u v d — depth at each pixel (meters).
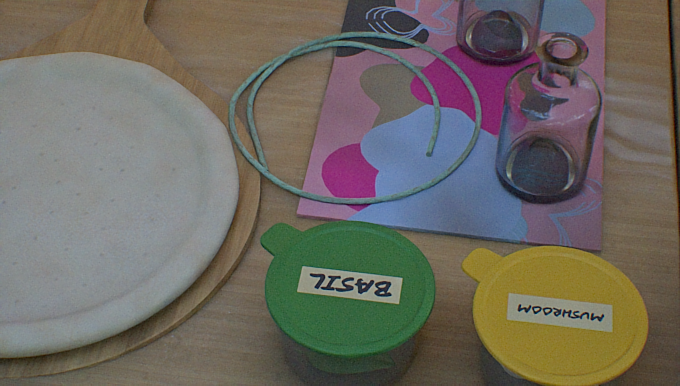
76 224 0.835
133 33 0.974
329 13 1.011
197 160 0.871
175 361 0.775
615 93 0.946
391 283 0.746
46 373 0.766
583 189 0.872
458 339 0.787
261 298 0.809
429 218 0.853
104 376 0.767
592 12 1.007
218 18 1.006
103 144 0.886
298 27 0.999
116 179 0.865
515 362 0.706
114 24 0.981
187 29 0.997
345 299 0.738
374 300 0.738
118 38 0.971
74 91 0.922
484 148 0.900
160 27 0.998
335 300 0.738
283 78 0.957
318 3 1.020
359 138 0.906
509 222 0.850
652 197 0.872
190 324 0.795
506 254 0.835
